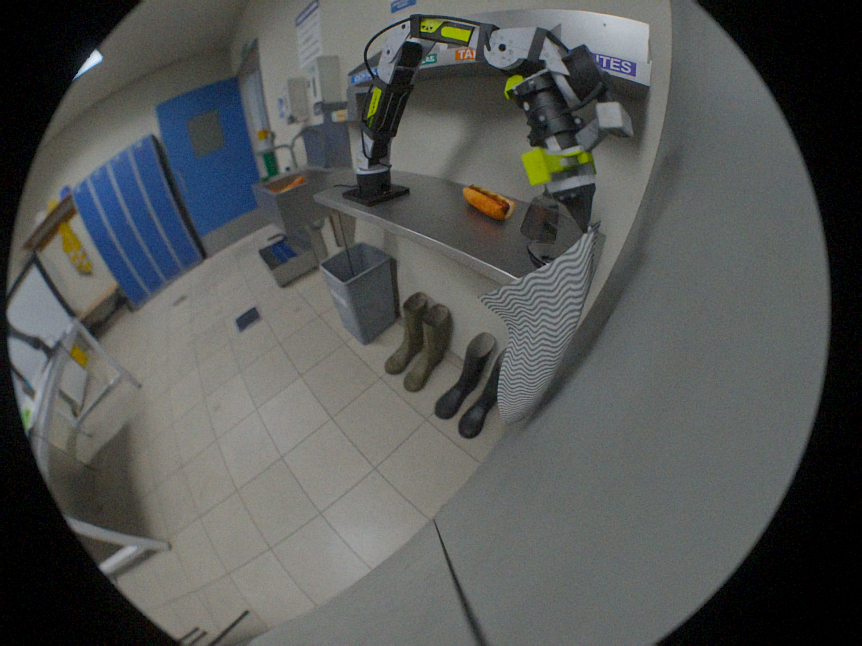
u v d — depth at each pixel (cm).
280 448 91.2
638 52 15.2
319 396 112.8
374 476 85.4
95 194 73.2
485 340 96.5
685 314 8.2
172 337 139.1
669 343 9.1
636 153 30.6
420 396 113.2
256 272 197.4
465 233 44.2
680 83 9.8
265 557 51.4
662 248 15.7
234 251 235.5
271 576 45.1
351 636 8.0
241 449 87.5
